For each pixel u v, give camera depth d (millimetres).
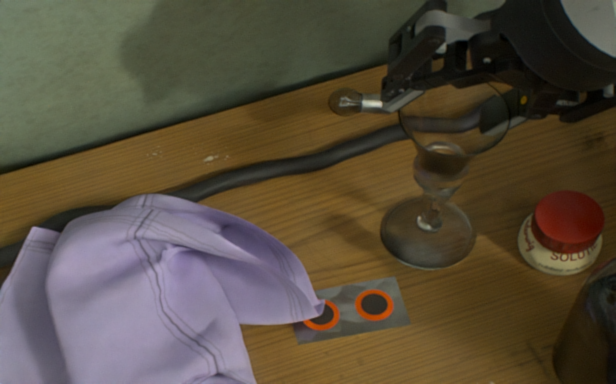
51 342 929
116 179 1001
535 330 920
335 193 984
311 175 993
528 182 979
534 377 903
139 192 994
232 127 1019
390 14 1020
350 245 962
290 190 988
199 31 964
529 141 997
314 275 951
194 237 907
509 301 932
